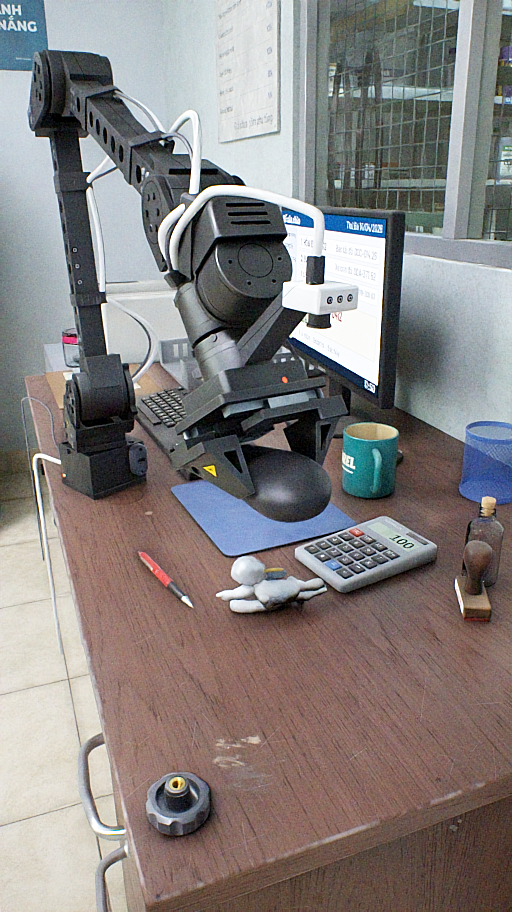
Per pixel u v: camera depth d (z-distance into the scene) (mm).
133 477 1032
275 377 511
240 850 461
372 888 521
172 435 1202
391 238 970
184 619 713
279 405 503
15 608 2039
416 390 1323
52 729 1578
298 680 623
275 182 1821
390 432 1005
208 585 774
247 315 485
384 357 1032
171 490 1008
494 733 558
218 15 2019
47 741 1543
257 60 1794
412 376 1329
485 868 569
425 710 585
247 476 494
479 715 578
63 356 2018
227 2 1937
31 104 855
